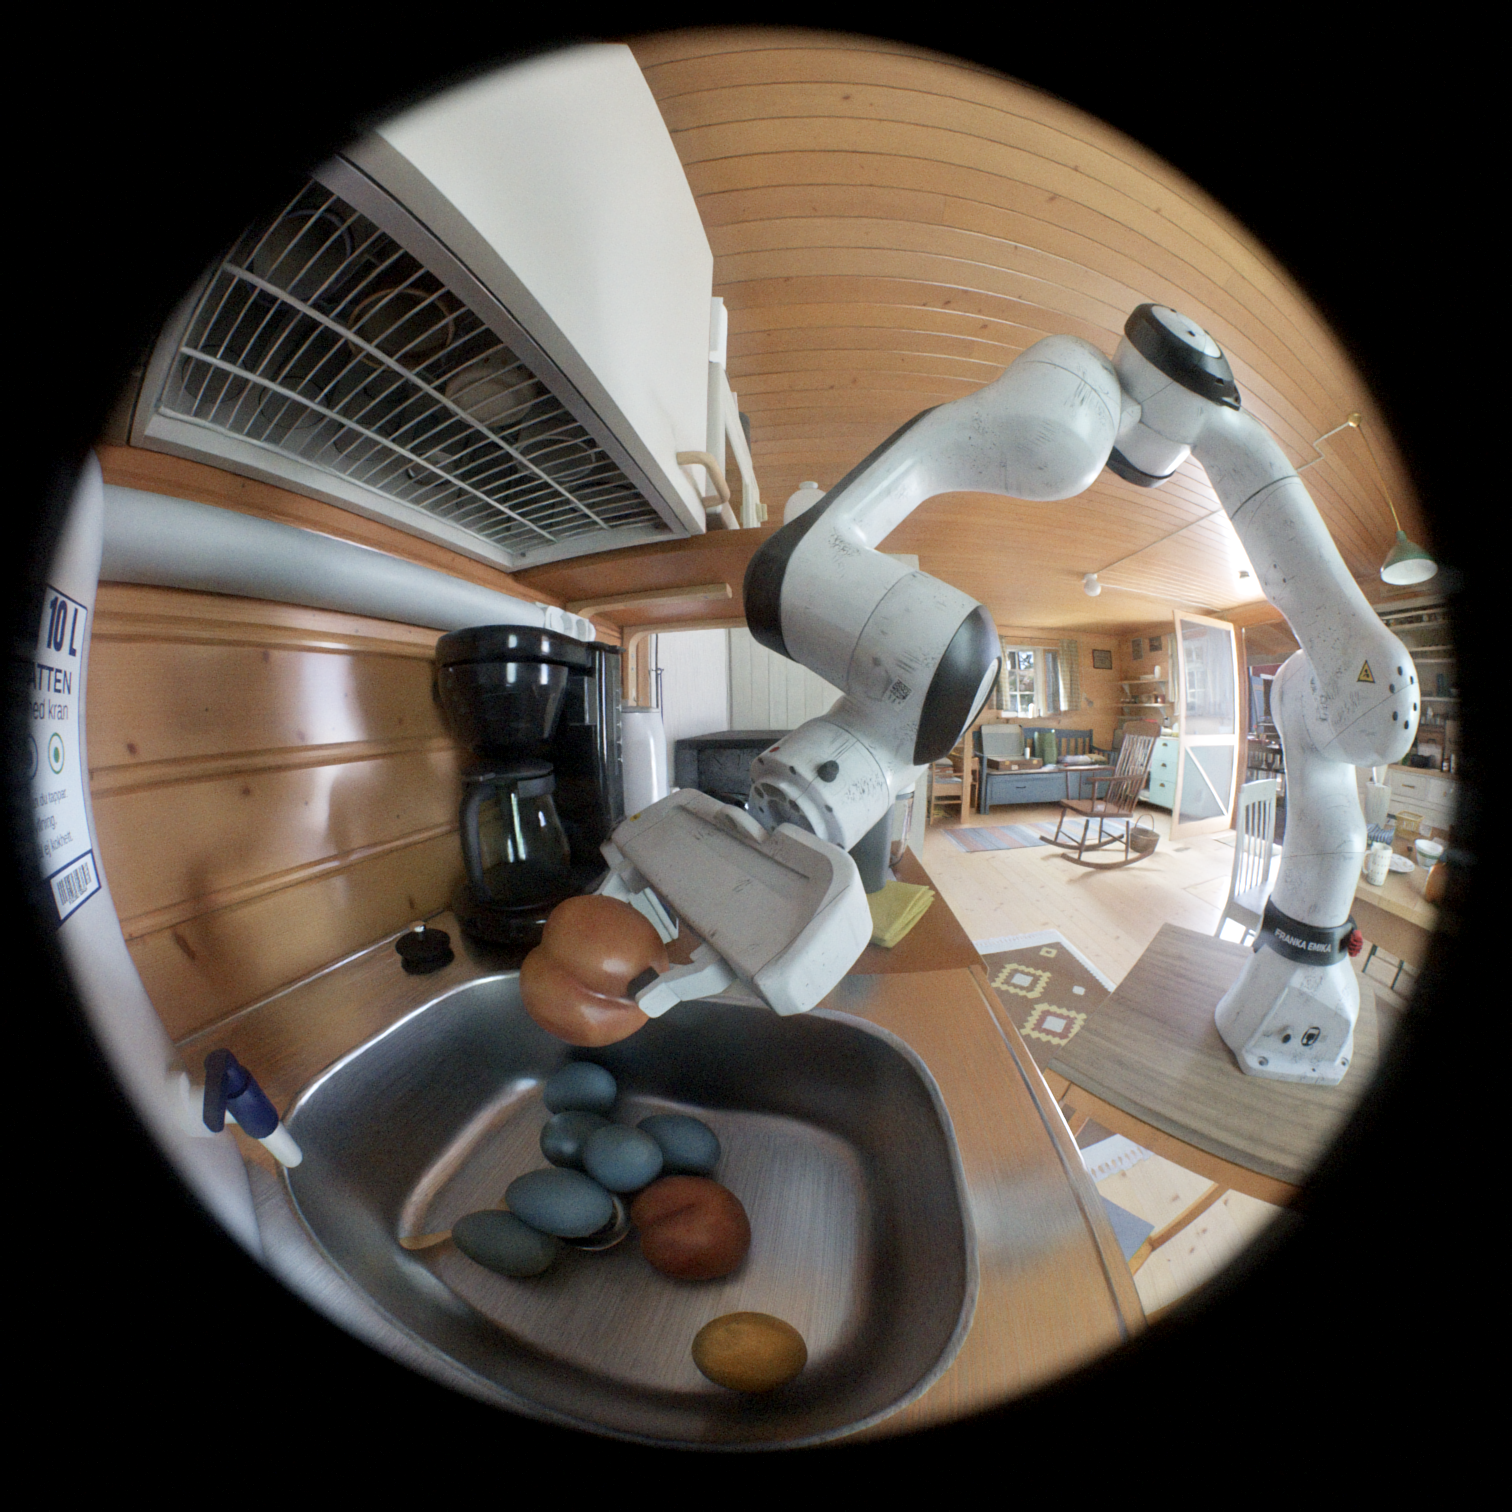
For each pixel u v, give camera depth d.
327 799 0.264
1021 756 4.288
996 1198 0.085
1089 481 0.199
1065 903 1.862
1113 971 1.146
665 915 0.377
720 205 0.340
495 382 0.191
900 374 0.899
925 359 0.808
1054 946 1.477
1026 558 2.261
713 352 0.496
